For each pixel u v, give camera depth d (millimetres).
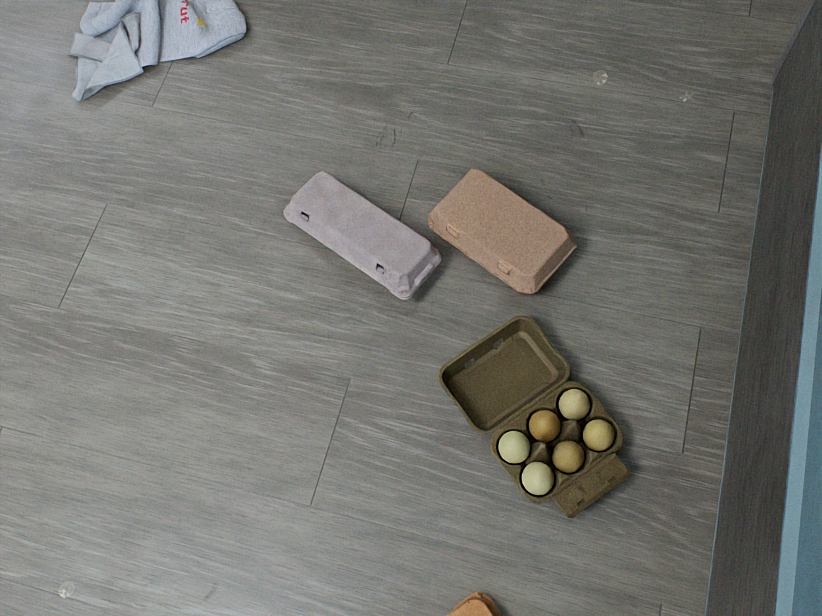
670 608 1009
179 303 1221
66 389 1180
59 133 1359
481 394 1127
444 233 1182
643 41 1347
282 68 1380
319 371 1163
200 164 1316
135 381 1177
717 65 1318
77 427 1156
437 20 1396
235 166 1310
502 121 1307
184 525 1091
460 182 1186
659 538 1042
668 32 1350
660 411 1105
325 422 1132
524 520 1062
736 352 1130
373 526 1072
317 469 1107
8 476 1135
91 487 1121
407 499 1083
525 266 1126
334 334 1183
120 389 1174
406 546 1059
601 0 1386
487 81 1339
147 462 1129
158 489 1113
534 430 1059
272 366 1171
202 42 1382
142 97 1376
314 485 1099
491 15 1392
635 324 1156
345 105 1341
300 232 1254
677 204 1226
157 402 1162
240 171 1306
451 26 1389
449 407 1128
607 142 1277
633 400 1113
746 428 975
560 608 1018
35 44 1438
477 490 1081
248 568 1063
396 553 1057
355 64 1373
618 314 1164
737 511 936
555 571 1035
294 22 1417
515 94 1325
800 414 794
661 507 1056
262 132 1332
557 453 1043
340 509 1084
